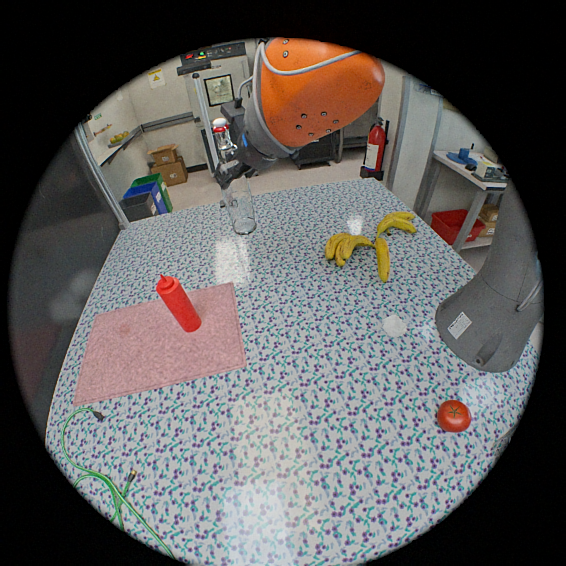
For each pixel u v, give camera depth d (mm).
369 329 588
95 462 437
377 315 612
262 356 570
